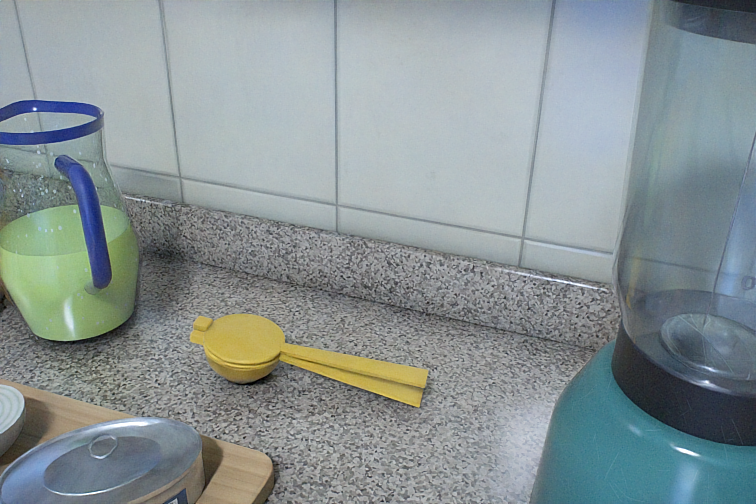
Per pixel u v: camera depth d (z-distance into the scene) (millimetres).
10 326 687
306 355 595
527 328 688
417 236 708
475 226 679
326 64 665
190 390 603
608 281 652
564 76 588
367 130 678
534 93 604
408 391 597
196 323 602
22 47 796
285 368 635
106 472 445
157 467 450
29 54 796
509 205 657
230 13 679
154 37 724
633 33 555
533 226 657
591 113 593
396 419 575
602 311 650
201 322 604
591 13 560
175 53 723
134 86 760
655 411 356
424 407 589
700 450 340
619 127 589
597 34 565
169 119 762
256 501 476
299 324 702
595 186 618
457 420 575
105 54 757
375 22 629
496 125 628
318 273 756
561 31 574
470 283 690
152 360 641
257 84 702
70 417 542
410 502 495
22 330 681
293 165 727
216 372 594
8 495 427
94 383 609
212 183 777
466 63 614
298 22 657
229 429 559
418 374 586
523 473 523
